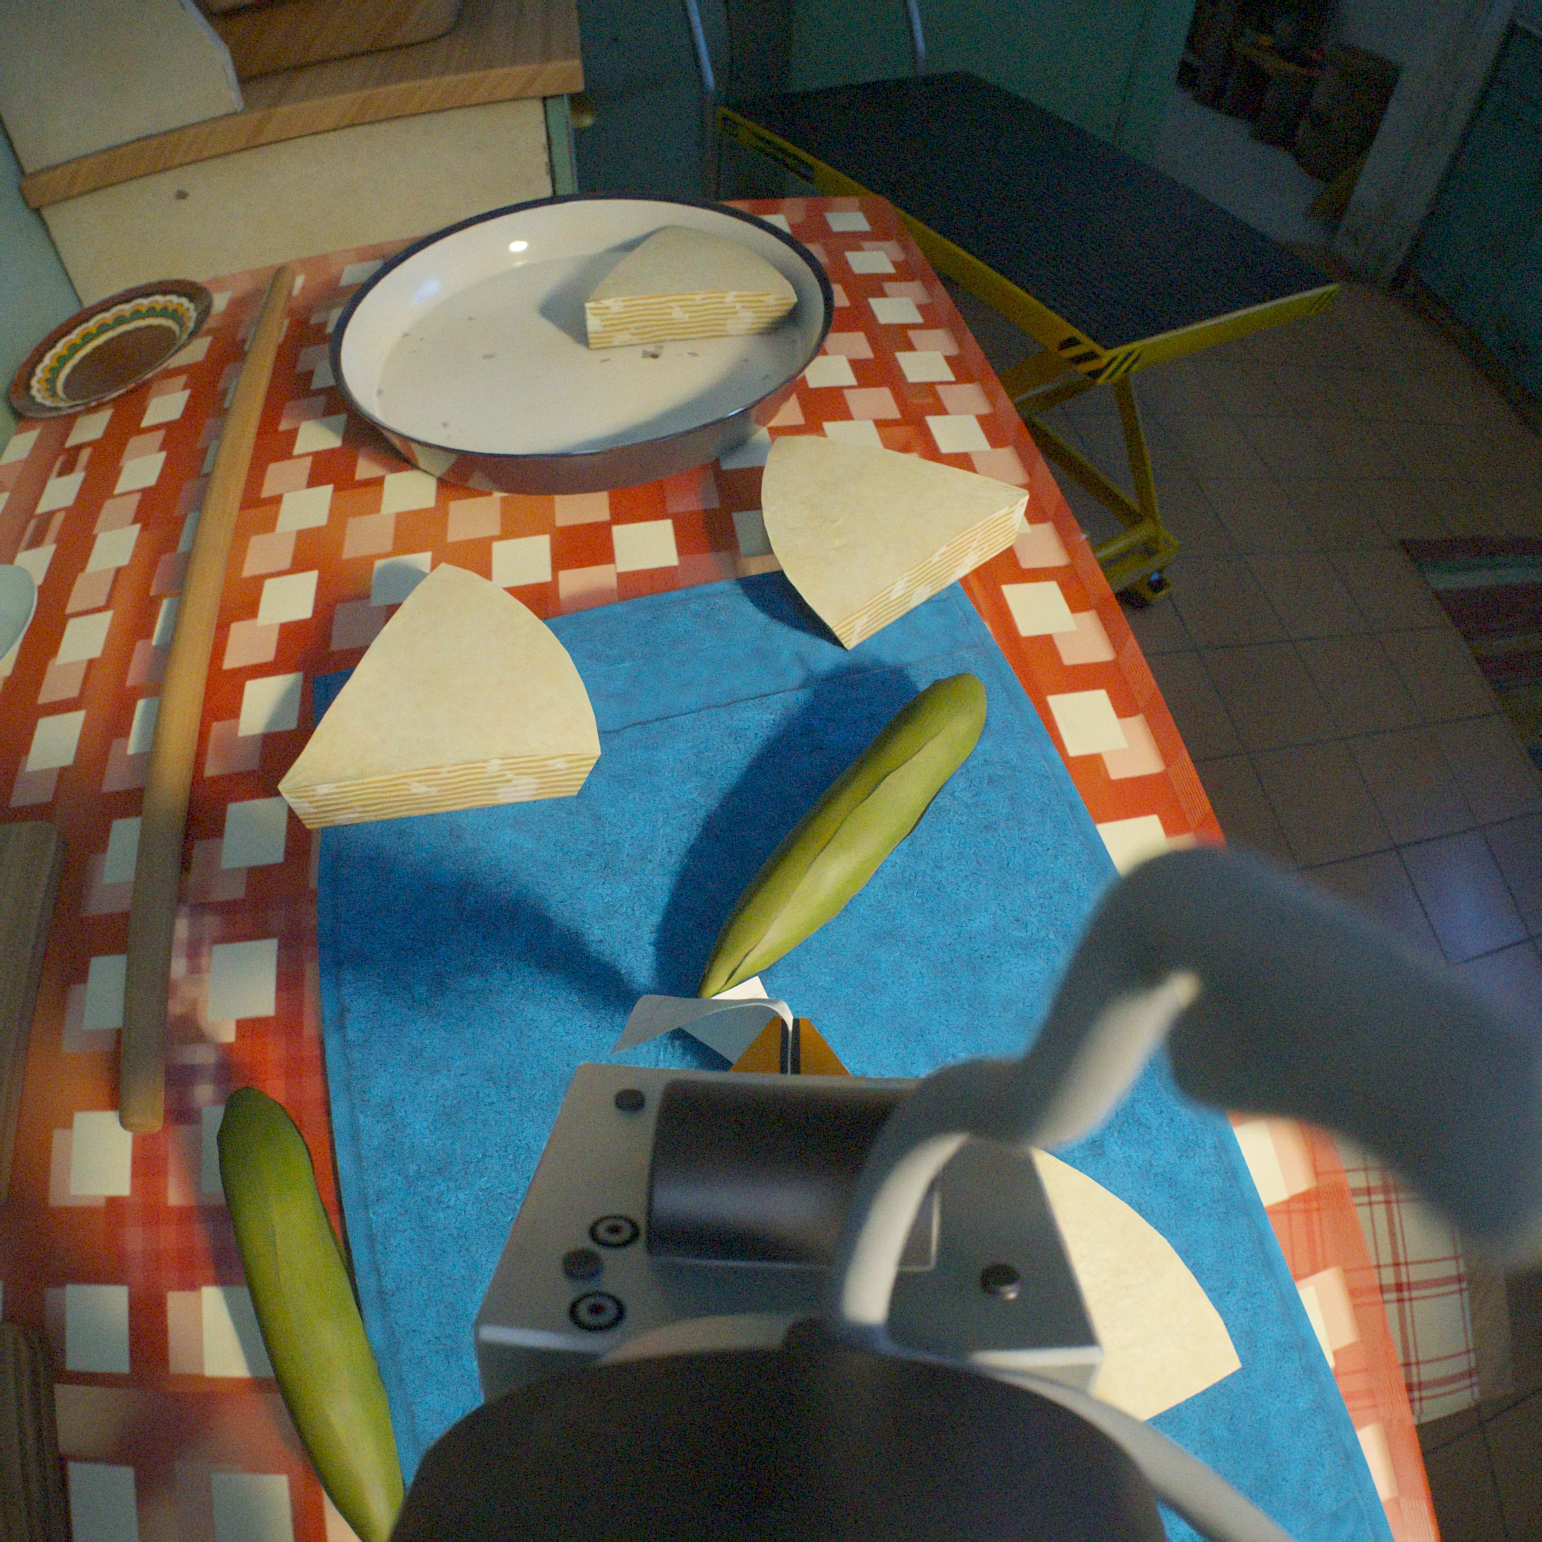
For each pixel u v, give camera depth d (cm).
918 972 35.9
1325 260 225.6
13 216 55.4
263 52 60.4
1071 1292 12.4
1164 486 165.1
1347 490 168.7
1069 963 5.3
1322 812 128.5
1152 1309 26.2
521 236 61.7
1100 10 148.7
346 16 59.6
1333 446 176.3
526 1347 11.5
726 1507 6.8
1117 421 175.0
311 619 58.8
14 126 52.0
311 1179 29.1
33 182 55.4
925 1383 8.3
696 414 53.3
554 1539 6.7
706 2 150.3
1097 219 96.0
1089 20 150.4
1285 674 142.2
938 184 98.4
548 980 35.5
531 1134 32.4
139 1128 30.6
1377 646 146.4
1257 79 277.6
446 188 67.8
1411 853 124.9
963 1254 13.4
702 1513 6.7
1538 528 168.2
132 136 56.3
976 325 191.1
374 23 60.9
